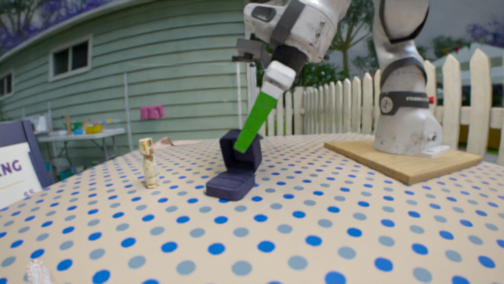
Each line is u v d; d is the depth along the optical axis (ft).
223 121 6.598
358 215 0.508
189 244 0.435
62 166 6.817
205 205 0.659
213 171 1.067
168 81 6.344
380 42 1.115
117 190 0.765
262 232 0.486
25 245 0.279
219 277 0.326
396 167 0.759
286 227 0.502
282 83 0.617
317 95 5.414
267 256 0.388
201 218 0.568
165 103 6.446
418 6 0.632
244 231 0.496
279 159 1.273
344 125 3.858
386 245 0.347
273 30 0.639
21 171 0.939
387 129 1.070
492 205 0.305
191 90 6.420
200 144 2.029
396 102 0.981
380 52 1.115
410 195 0.556
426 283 0.200
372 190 0.663
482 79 0.933
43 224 0.399
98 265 0.308
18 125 1.002
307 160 1.205
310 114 6.024
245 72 6.311
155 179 0.817
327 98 4.673
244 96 6.456
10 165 0.844
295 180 0.869
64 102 6.328
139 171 1.072
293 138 2.189
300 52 0.689
